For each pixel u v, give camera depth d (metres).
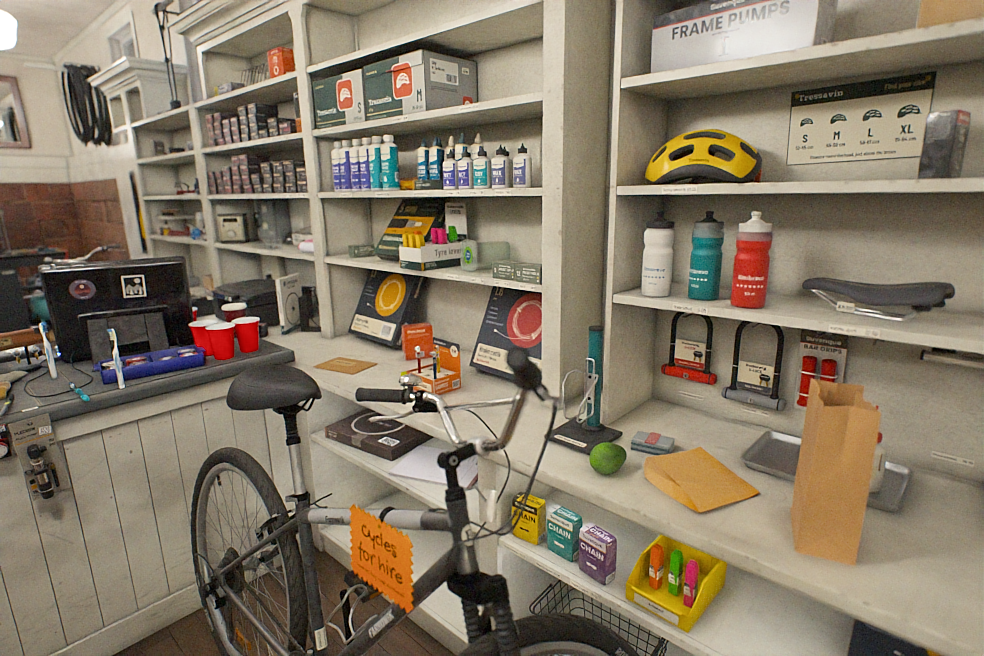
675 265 1.552
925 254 1.168
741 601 1.223
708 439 1.399
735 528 1.031
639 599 1.209
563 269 1.502
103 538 1.690
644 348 1.593
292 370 1.453
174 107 3.416
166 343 1.958
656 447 1.315
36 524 1.558
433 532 2.196
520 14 1.483
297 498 1.340
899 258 1.200
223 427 1.918
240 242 3.070
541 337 1.751
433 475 1.772
